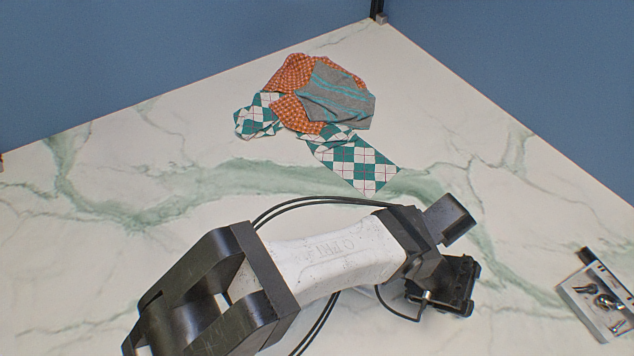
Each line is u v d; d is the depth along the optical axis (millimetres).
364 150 871
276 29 1042
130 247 722
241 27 976
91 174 826
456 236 484
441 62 1068
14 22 701
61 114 871
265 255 299
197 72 996
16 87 779
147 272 693
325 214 770
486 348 619
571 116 812
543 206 786
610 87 720
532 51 822
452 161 856
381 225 413
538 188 813
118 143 881
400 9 1114
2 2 671
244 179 821
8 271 692
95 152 864
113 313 648
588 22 703
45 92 818
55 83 817
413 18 1085
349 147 876
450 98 984
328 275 328
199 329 294
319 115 888
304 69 1008
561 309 658
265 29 1022
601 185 819
